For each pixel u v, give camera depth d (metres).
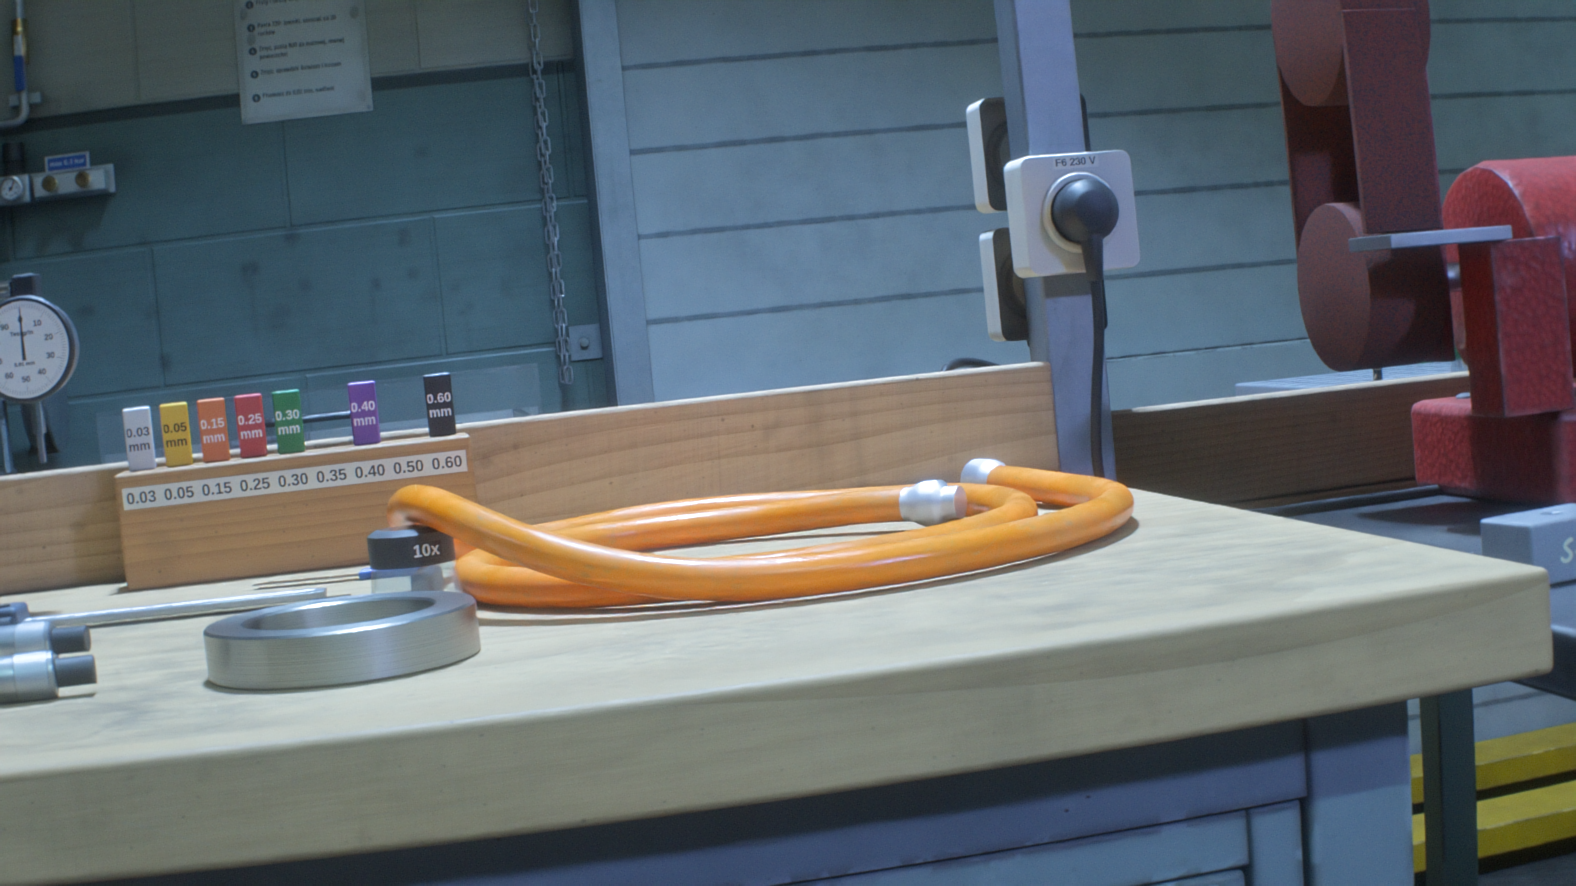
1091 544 0.918
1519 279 1.115
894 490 1.044
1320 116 1.242
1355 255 1.163
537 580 0.872
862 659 0.681
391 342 3.529
